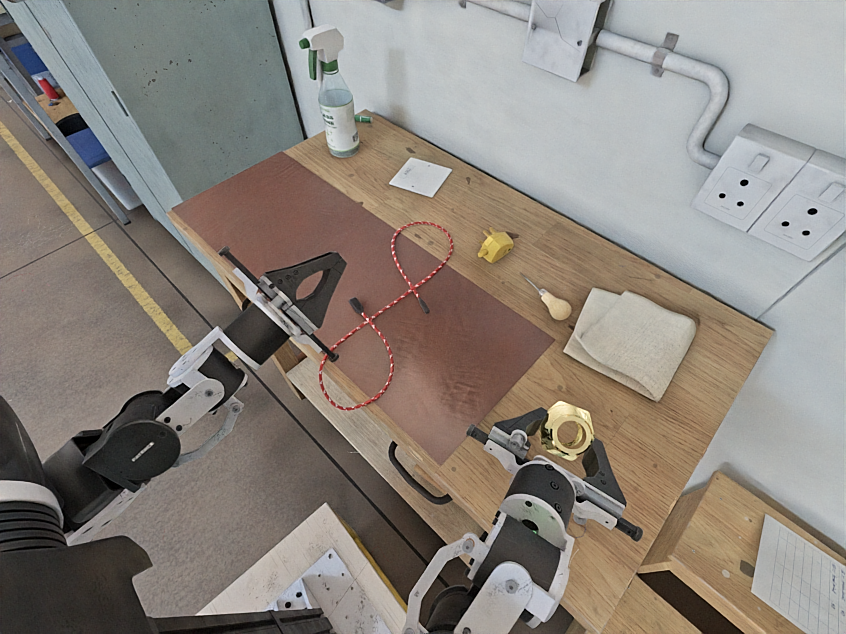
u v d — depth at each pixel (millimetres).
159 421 402
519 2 652
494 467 551
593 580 478
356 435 1230
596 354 620
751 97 531
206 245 786
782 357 713
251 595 796
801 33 467
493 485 538
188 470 1390
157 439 402
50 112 2235
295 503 1330
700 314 689
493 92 795
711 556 840
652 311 663
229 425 443
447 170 904
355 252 772
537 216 826
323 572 808
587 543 499
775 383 752
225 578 1215
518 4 649
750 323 679
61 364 1622
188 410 410
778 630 771
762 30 487
